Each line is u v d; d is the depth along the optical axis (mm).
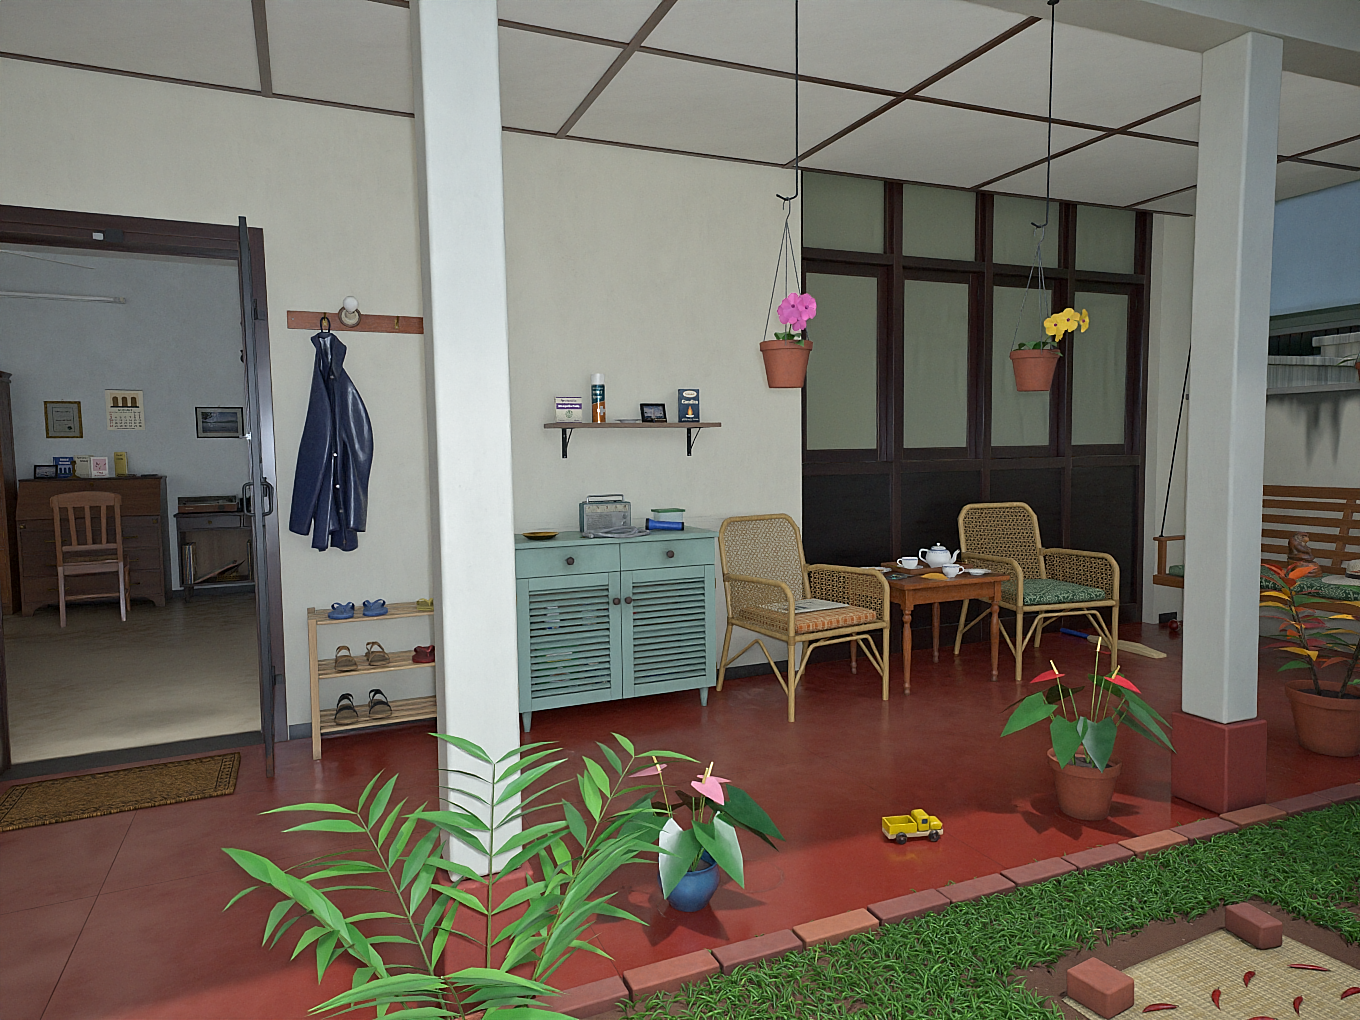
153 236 3501
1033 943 2153
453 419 1857
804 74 3475
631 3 2907
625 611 3956
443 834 1997
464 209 1842
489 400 1885
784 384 2238
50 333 7149
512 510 1922
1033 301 5546
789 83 3558
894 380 5069
